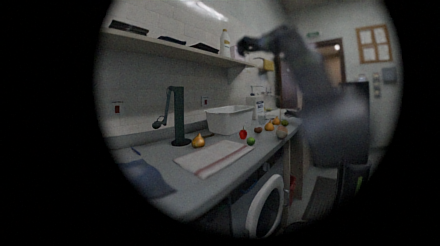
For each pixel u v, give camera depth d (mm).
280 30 399
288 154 1003
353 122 148
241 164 556
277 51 424
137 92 753
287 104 2465
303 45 296
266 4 2331
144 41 590
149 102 805
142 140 732
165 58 908
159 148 694
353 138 145
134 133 709
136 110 739
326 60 7805
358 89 518
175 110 780
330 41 2732
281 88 2243
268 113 1855
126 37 523
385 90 2135
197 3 1149
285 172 1005
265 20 2248
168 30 932
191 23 1094
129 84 718
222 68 1359
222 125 948
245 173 503
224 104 1350
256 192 684
